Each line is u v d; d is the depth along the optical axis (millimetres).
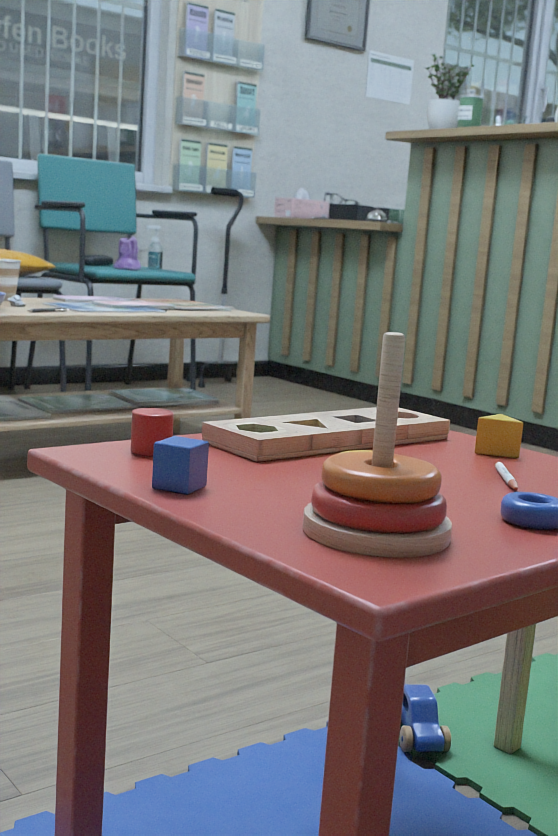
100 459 895
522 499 795
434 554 690
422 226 3776
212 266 4359
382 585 620
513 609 736
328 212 4412
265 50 4313
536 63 5479
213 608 1749
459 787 1227
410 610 596
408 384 3907
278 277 4538
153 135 4133
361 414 1098
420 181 3793
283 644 1619
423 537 681
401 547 676
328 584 615
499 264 3510
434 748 1263
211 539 702
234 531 709
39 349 3936
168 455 797
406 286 3885
